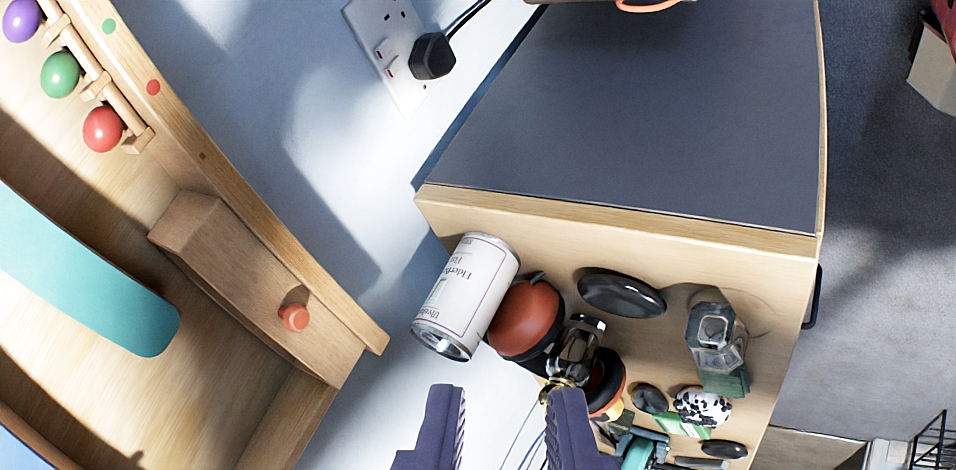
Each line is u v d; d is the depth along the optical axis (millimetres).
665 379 619
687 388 596
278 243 341
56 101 244
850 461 1919
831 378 1449
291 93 432
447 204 518
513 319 517
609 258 461
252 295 332
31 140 232
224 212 306
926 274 904
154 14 306
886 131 734
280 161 435
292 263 353
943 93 482
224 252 309
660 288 460
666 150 458
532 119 556
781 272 361
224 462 391
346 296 401
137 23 296
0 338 219
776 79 463
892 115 702
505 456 879
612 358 597
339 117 484
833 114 783
